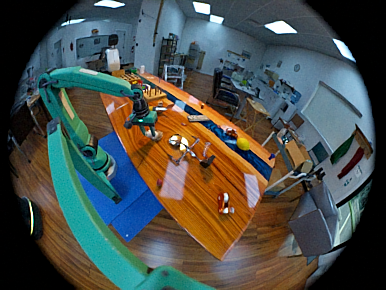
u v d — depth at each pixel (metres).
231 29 3.511
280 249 0.773
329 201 0.613
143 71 1.346
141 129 0.485
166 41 2.846
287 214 1.146
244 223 0.385
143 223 0.848
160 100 0.887
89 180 0.221
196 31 3.857
